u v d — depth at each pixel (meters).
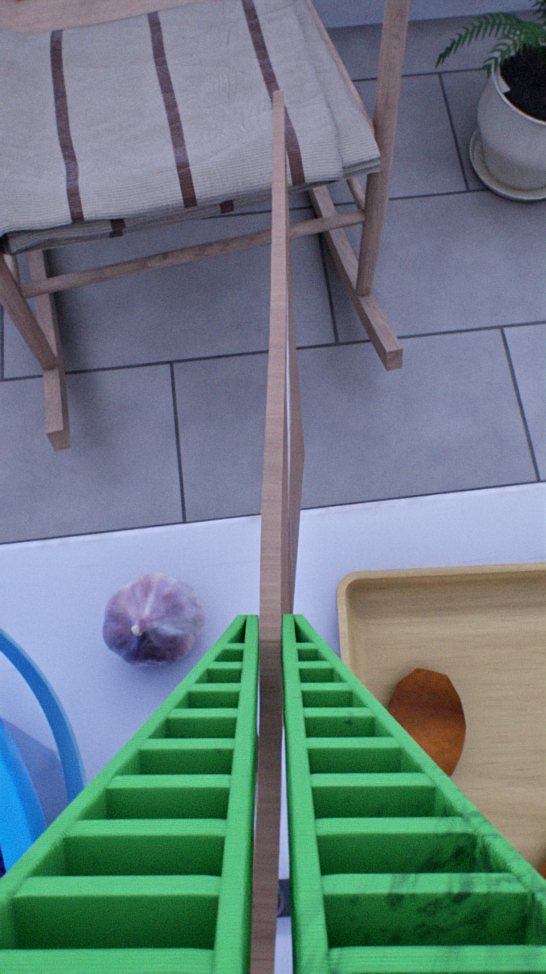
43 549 0.466
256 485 1.236
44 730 0.432
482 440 1.262
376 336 1.191
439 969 0.054
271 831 0.120
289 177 0.873
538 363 1.308
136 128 0.914
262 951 0.112
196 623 0.424
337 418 1.275
